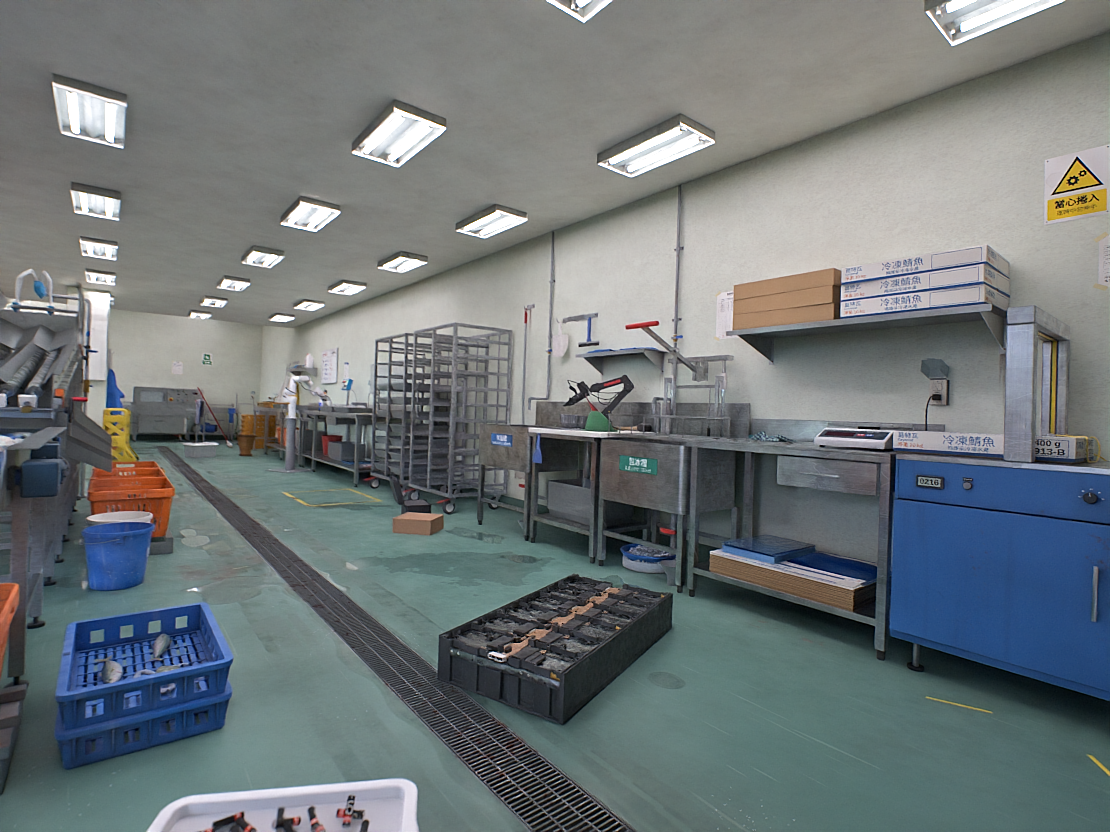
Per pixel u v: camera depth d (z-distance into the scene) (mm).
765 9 2189
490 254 5826
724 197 3633
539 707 1755
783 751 1604
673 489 3065
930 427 2630
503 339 5607
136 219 5006
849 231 3008
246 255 6003
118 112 3099
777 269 3330
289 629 2363
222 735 1589
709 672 2095
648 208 4146
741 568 2750
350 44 2487
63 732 1393
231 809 1007
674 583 3149
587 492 3755
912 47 2375
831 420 3056
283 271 6850
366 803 1046
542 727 1693
